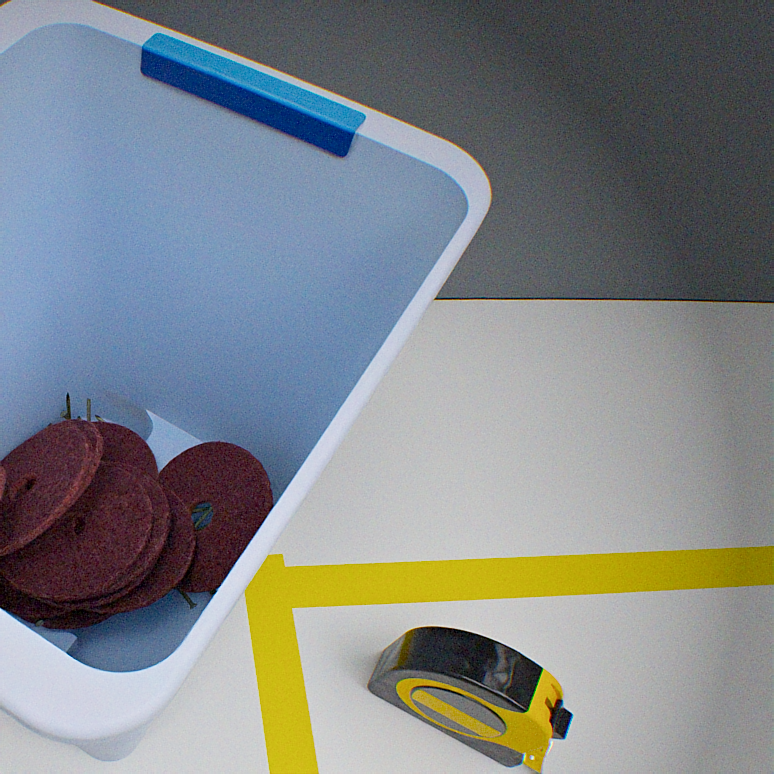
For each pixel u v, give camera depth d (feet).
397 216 1.174
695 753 1.761
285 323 1.498
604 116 1.758
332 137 1.130
